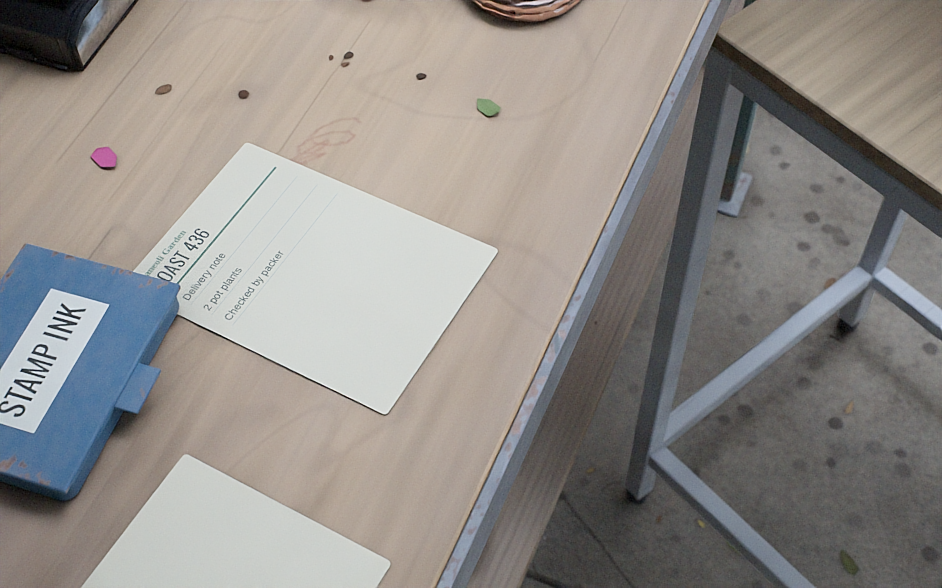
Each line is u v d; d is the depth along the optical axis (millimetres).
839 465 1543
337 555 521
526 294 596
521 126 658
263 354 579
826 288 1694
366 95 674
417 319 588
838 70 892
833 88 882
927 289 1691
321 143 655
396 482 541
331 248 614
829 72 891
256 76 684
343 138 657
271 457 549
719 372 1624
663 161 1516
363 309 592
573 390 1334
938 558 1471
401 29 703
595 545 1491
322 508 535
